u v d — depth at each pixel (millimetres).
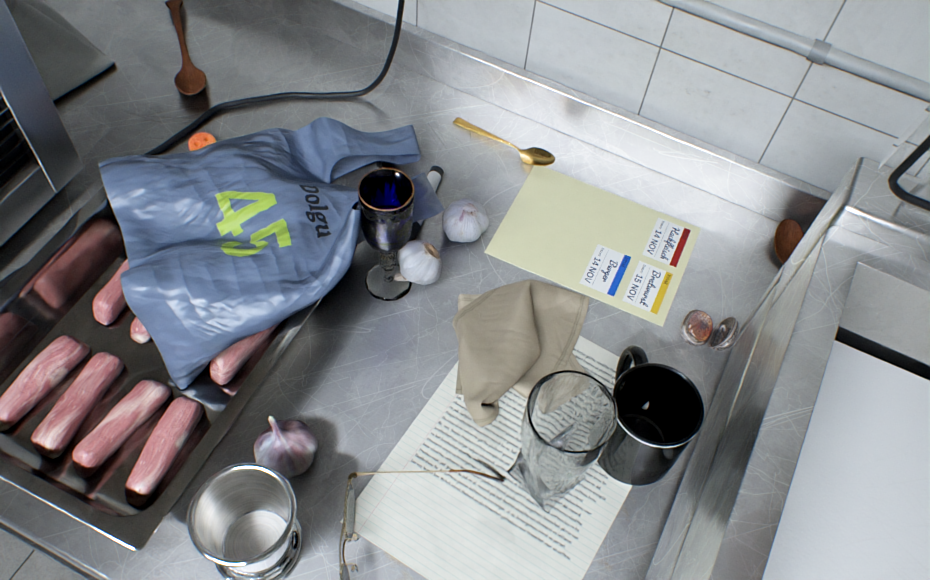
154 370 809
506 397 823
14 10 1046
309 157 955
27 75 792
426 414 806
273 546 641
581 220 950
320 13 1058
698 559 526
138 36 1057
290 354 831
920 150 507
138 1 1092
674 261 927
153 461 739
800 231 948
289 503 662
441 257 909
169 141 959
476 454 788
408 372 830
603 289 900
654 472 754
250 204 827
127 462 758
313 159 954
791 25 808
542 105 1004
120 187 840
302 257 789
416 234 910
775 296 719
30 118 818
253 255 780
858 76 817
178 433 753
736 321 844
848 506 591
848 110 850
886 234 606
